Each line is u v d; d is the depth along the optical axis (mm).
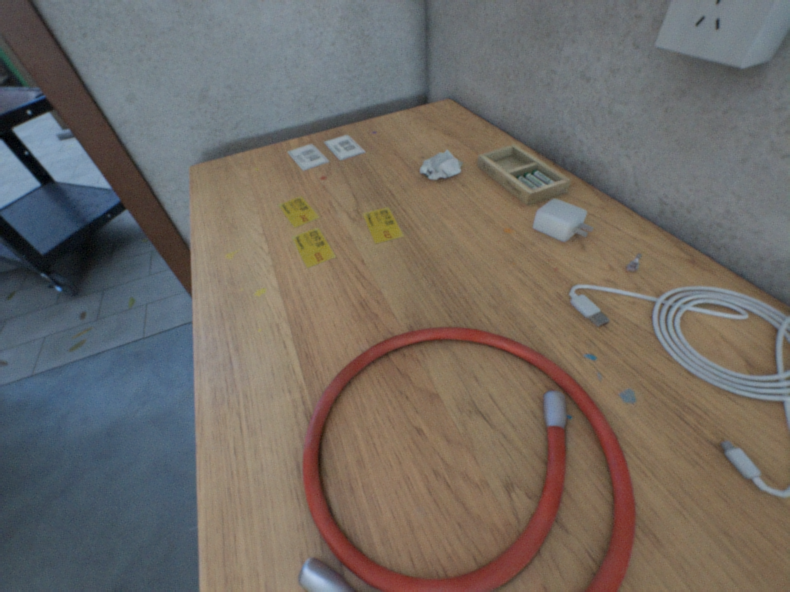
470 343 355
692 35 324
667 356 325
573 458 276
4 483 1089
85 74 646
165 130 746
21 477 1097
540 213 441
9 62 3711
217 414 331
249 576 246
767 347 321
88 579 902
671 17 334
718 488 253
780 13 277
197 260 489
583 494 259
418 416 310
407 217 508
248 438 312
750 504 245
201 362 372
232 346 383
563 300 380
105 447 1135
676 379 310
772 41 294
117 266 1764
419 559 243
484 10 607
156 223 851
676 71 375
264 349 376
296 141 717
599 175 505
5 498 1059
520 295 391
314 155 664
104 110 689
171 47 664
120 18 616
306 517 267
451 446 291
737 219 369
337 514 266
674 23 334
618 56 425
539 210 443
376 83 836
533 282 401
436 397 321
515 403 310
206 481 291
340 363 355
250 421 323
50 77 624
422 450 291
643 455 272
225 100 750
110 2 600
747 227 363
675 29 335
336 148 675
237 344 384
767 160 331
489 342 344
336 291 423
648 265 401
